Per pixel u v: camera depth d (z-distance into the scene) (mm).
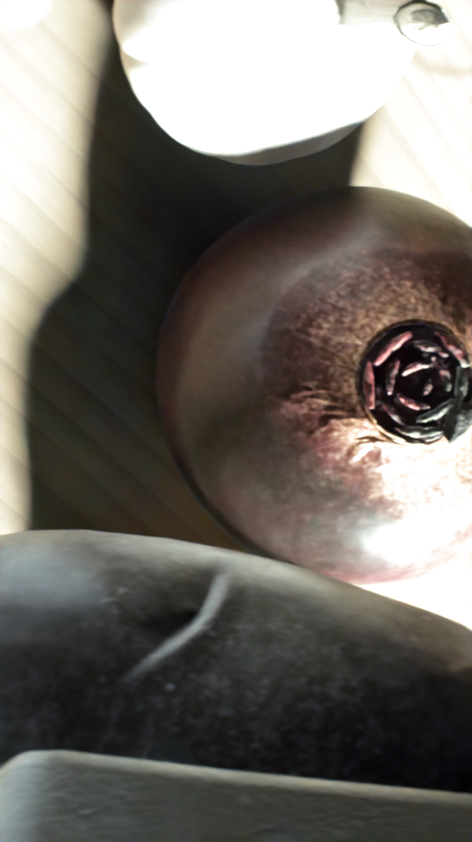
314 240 290
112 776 80
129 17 267
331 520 287
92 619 149
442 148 353
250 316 285
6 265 292
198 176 313
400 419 279
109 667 146
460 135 355
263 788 80
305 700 143
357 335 281
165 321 303
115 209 303
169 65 268
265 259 290
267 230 295
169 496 337
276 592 154
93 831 76
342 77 271
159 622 150
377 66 275
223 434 287
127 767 81
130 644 148
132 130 299
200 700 144
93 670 146
